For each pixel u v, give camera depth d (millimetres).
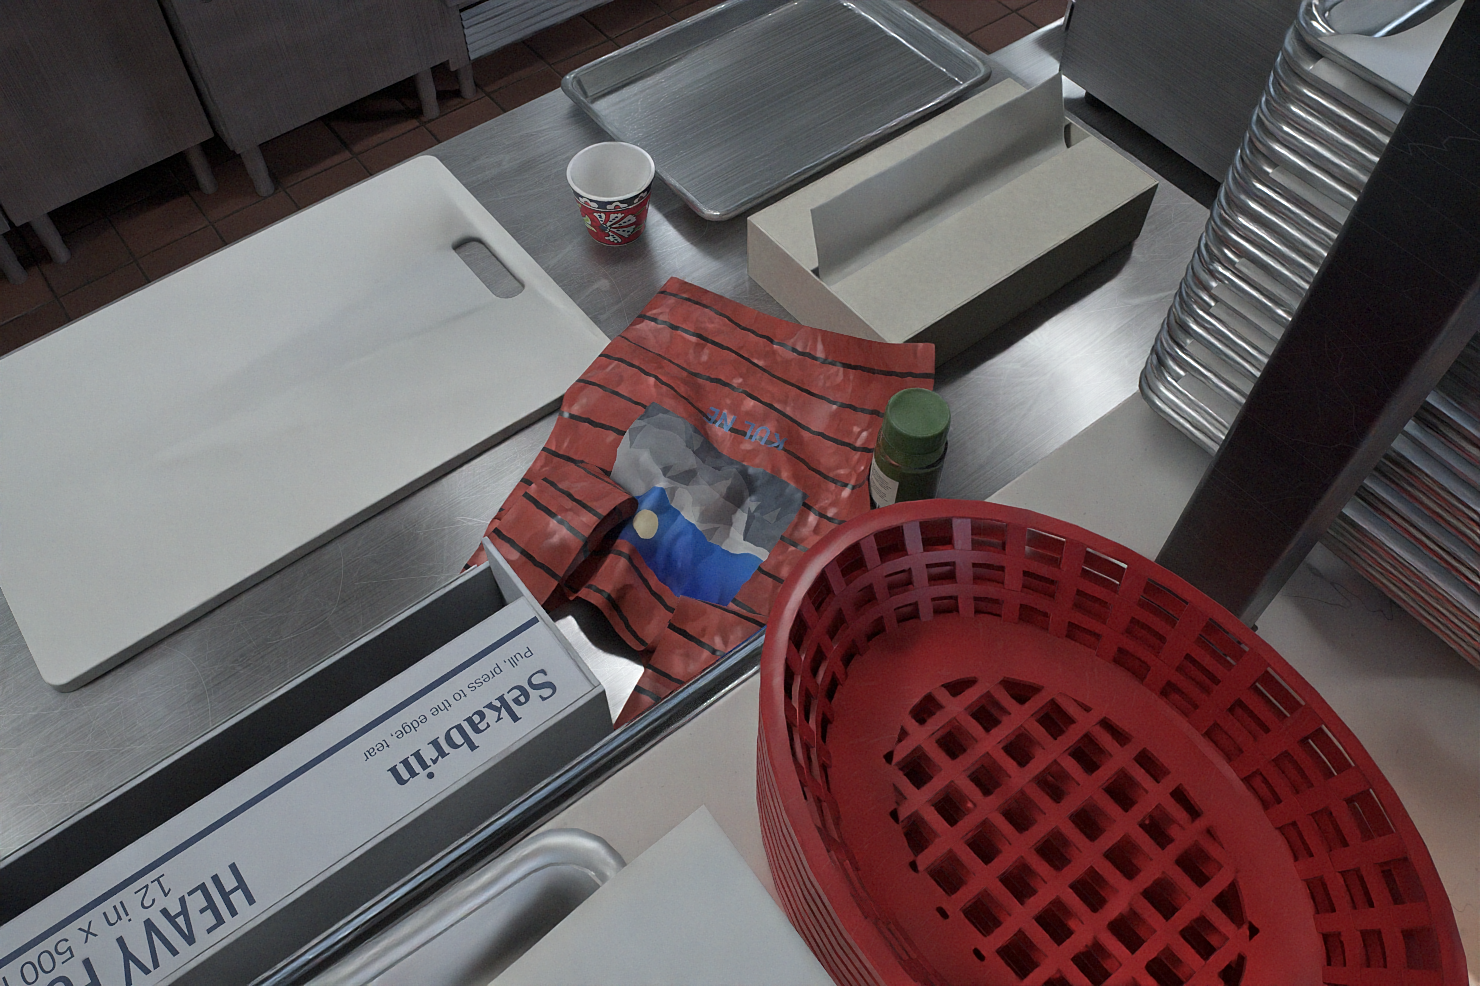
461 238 966
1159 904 384
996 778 398
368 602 783
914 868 370
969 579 411
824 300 872
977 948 356
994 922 382
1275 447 381
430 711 615
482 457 849
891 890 366
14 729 731
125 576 779
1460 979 312
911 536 401
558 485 774
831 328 886
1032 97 924
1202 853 383
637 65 1089
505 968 336
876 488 782
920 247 883
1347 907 348
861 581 400
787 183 977
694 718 492
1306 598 510
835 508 820
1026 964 374
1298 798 366
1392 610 507
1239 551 422
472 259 961
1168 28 1104
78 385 871
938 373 893
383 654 692
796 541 806
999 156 934
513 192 1006
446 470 839
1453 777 464
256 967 585
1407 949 337
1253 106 1074
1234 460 400
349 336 897
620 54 1076
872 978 325
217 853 572
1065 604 406
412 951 320
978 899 386
